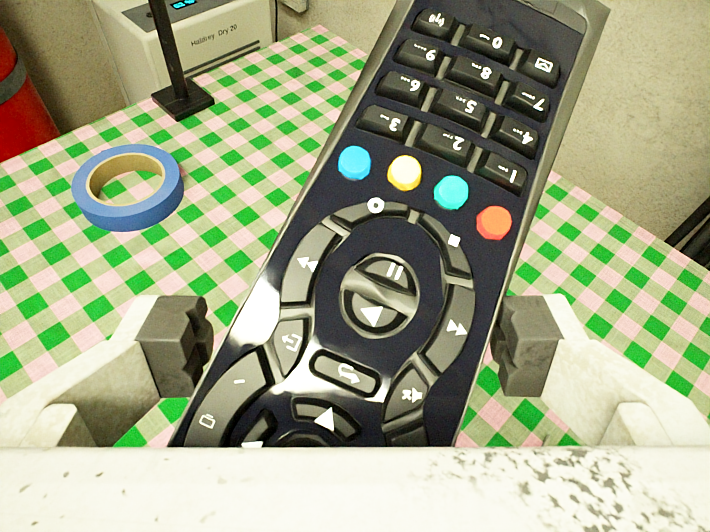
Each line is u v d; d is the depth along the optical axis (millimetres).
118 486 61
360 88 117
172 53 576
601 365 90
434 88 115
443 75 118
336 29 1461
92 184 525
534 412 431
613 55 936
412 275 105
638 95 944
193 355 107
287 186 568
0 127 1078
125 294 469
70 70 1399
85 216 512
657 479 62
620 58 930
